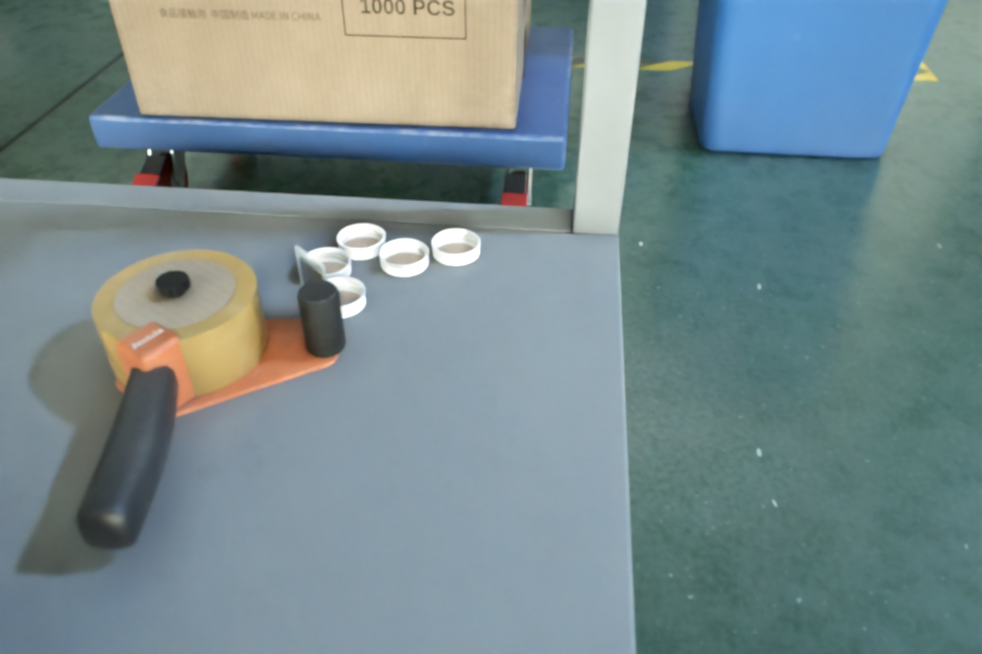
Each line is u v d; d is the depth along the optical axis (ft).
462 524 1.504
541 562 1.439
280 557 1.447
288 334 1.925
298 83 3.159
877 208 3.698
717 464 2.487
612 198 2.225
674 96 4.694
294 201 2.437
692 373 2.814
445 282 2.110
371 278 2.123
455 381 1.811
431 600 1.379
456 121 3.199
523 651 1.307
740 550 2.241
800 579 2.169
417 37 3.005
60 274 2.135
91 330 1.951
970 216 3.644
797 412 2.664
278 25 3.023
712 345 2.933
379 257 2.201
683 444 2.552
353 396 1.773
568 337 1.933
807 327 3.016
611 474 1.599
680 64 5.079
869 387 2.759
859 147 4.031
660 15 5.834
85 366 1.849
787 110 3.942
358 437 1.677
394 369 1.842
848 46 3.708
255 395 1.775
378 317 1.993
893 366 2.844
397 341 1.921
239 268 1.852
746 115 3.981
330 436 1.679
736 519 2.324
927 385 2.768
